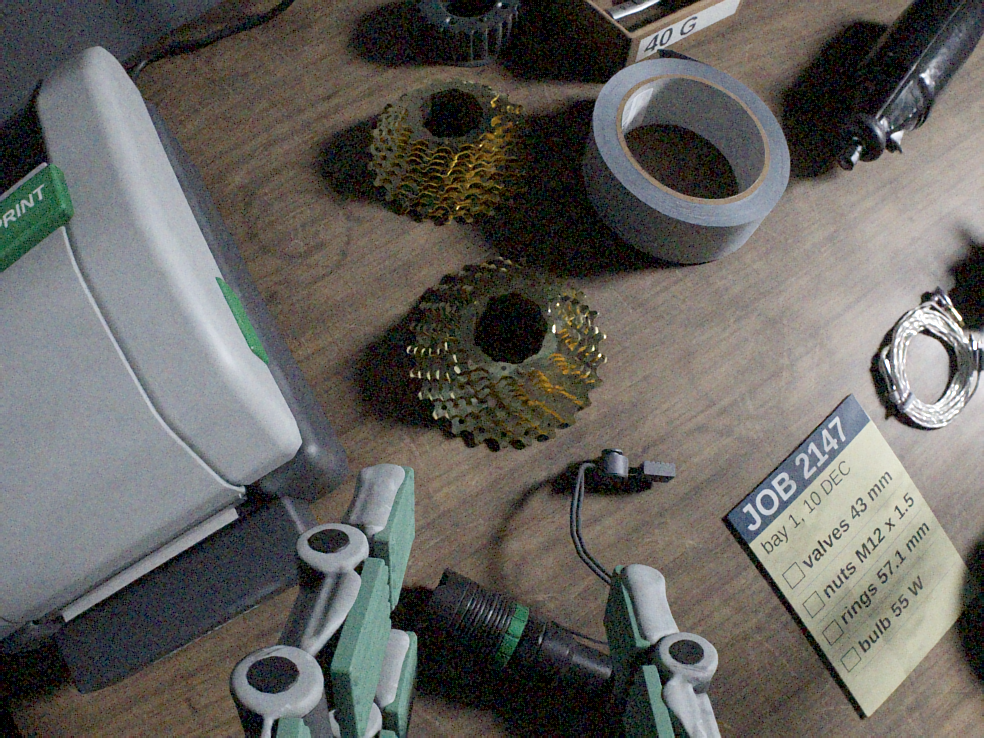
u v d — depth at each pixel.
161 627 0.247
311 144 0.365
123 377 0.188
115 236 0.183
